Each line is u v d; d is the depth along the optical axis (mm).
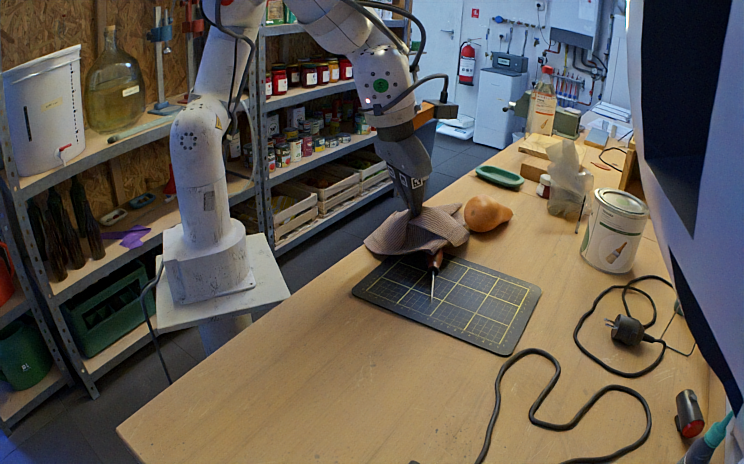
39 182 1007
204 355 1726
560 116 1391
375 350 542
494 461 417
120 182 1703
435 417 462
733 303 54
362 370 514
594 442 432
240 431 427
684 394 443
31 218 1364
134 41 1485
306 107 2656
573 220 877
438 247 673
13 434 1190
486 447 424
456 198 916
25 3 919
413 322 589
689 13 58
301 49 2400
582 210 801
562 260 741
